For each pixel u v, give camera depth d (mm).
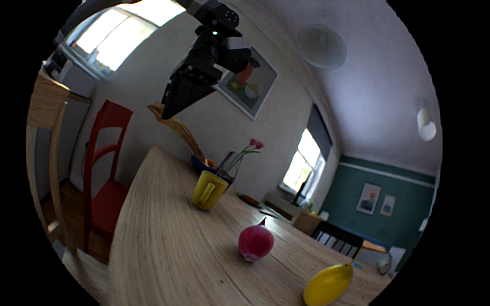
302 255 265
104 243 350
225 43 221
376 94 1070
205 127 1044
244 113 1210
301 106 1674
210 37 195
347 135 2434
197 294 70
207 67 187
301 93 1651
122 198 462
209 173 398
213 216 328
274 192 1605
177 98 188
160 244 126
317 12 739
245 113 1197
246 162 1298
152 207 200
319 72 1626
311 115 1823
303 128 1755
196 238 190
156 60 751
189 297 61
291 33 1278
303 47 726
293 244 343
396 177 1331
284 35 1336
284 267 185
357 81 1217
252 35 1128
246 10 1028
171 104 184
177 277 85
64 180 339
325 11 655
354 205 2145
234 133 1186
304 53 758
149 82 764
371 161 2227
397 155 1325
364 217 1729
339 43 504
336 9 525
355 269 147
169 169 515
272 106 1380
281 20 1147
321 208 2875
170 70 826
